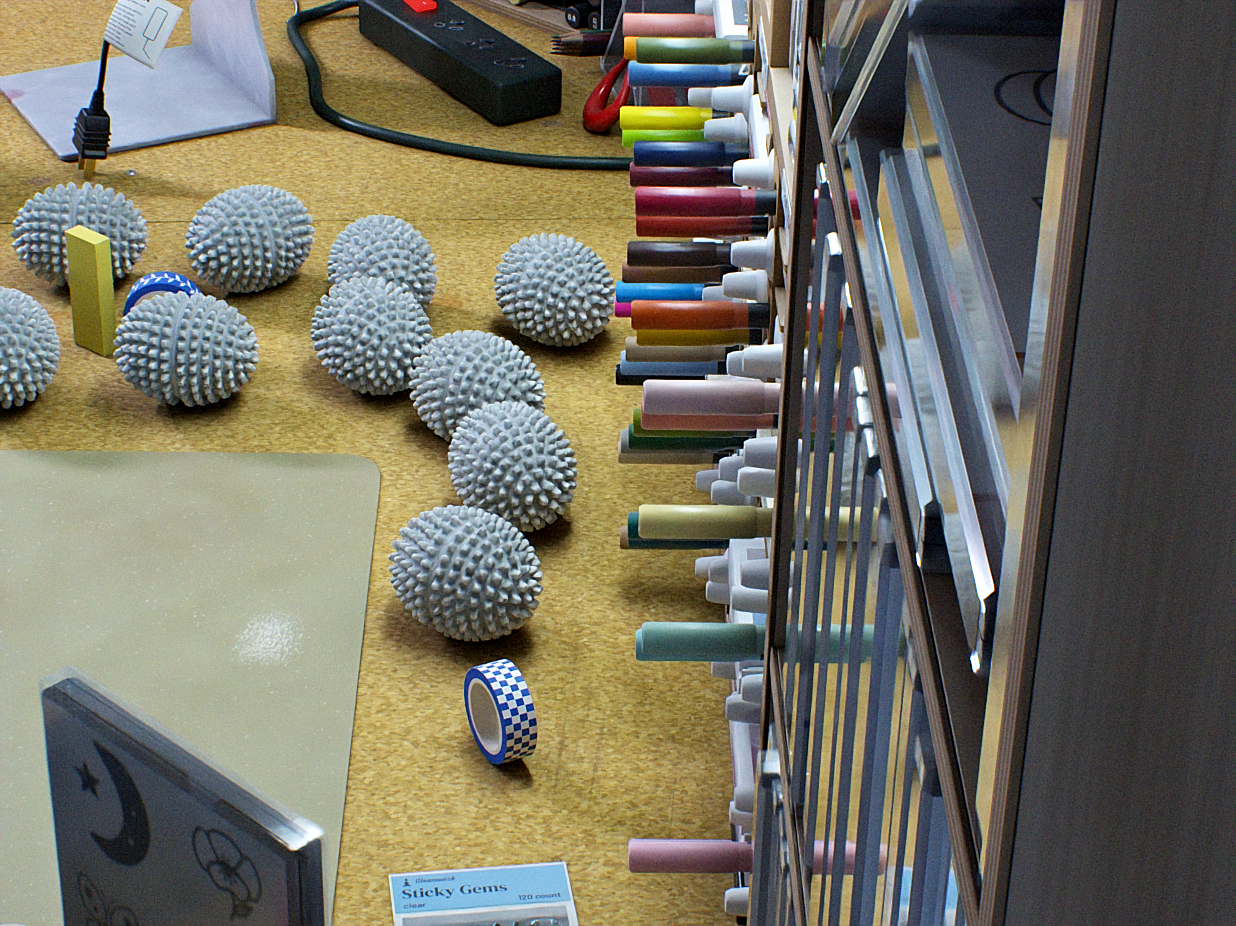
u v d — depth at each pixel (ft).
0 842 3.798
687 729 4.069
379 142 5.913
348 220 5.573
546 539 4.523
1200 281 1.231
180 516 4.555
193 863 2.964
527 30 6.502
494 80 5.948
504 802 3.906
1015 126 1.818
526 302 5.008
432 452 4.763
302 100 6.105
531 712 3.912
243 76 6.069
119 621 4.280
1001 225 1.683
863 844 2.120
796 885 2.623
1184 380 1.257
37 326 4.800
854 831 2.137
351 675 4.166
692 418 3.074
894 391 1.932
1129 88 1.183
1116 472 1.281
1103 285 1.232
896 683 1.954
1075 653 1.333
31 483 4.637
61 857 3.180
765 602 3.180
